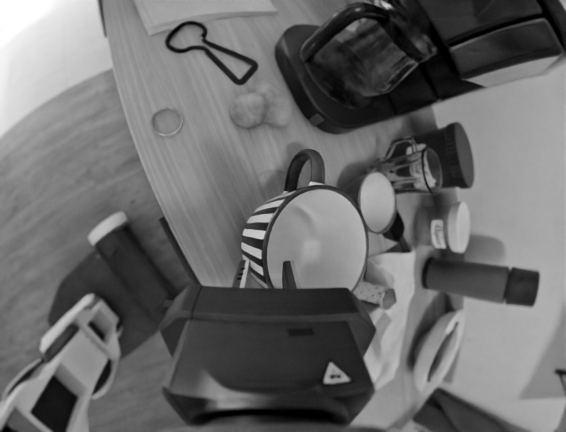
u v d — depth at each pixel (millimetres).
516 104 190
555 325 188
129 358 857
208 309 95
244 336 85
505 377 331
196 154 208
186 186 205
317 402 54
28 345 538
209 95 211
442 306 496
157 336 941
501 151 259
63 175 715
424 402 600
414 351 428
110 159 835
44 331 620
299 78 225
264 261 149
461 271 330
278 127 250
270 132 245
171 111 193
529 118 178
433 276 383
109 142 825
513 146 231
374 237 330
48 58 536
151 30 166
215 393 56
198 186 210
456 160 236
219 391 57
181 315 91
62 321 320
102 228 681
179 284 1006
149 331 783
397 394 421
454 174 250
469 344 464
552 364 171
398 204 361
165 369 945
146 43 170
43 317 629
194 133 206
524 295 201
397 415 449
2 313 460
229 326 89
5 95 405
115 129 834
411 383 455
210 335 83
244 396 53
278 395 54
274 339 84
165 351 954
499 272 259
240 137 229
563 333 159
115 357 419
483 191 326
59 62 590
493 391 374
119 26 148
